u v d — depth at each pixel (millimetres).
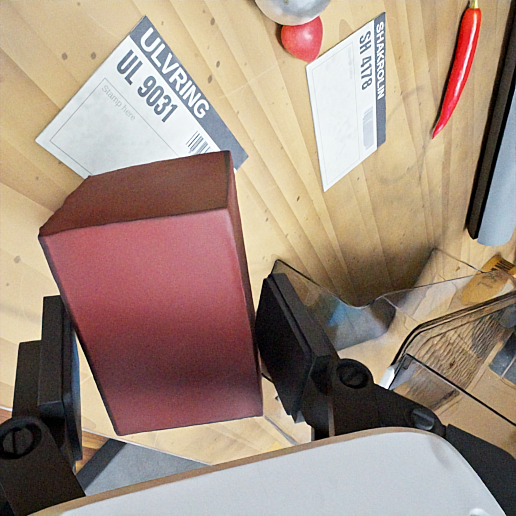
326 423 132
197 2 217
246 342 133
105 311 125
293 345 135
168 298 124
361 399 119
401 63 343
